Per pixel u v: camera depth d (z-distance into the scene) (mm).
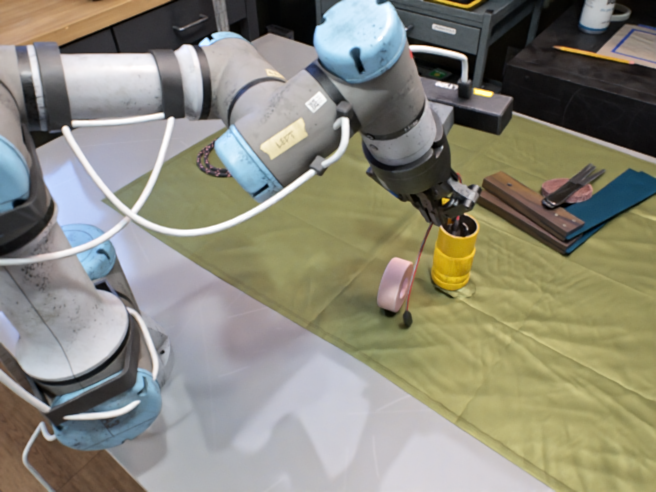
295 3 2486
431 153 473
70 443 456
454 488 563
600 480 563
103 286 516
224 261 811
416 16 1314
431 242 829
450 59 2164
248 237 848
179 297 763
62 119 400
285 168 395
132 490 1276
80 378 428
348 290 763
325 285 771
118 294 533
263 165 388
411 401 637
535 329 706
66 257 389
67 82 400
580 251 807
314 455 592
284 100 390
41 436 1381
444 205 580
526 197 844
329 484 569
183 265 809
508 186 865
